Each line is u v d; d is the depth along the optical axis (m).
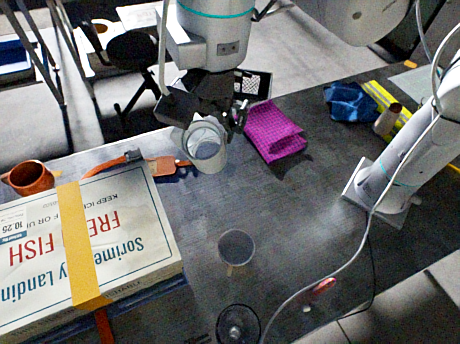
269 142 0.901
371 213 0.763
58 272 0.535
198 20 0.321
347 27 0.260
